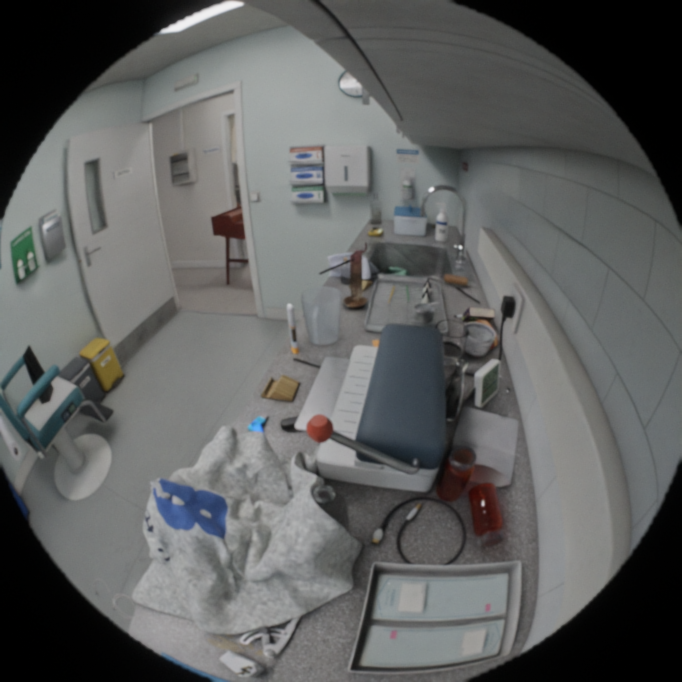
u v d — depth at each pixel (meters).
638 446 0.206
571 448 0.316
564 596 0.181
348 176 1.957
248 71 1.683
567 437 0.334
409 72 0.148
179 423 1.840
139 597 0.291
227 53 1.575
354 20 0.069
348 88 1.678
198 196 3.632
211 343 2.595
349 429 0.561
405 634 0.284
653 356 0.205
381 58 0.122
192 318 2.983
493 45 0.069
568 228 0.431
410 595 0.333
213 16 0.849
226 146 3.181
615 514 0.180
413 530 0.447
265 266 2.623
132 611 0.747
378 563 0.372
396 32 0.080
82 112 1.184
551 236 0.513
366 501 0.501
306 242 2.429
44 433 1.016
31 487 1.134
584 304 0.388
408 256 1.694
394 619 0.309
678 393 0.143
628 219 0.238
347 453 0.517
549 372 0.430
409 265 1.717
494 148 0.894
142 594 0.300
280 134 1.975
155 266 2.656
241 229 3.114
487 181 1.059
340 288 1.197
